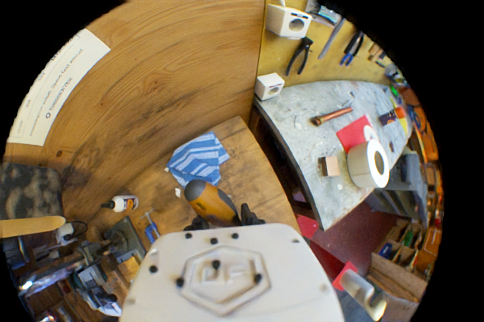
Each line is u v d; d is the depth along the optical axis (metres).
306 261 0.055
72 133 0.131
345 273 0.417
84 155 0.207
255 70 0.230
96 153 0.236
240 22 0.079
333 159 0.315
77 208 0.361
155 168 0.490
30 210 0.056
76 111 0.103
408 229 0.652
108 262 0.564
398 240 0.890
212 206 0.122
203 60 0.162
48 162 0.116
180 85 0.208
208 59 0.163
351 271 0.401
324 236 1.276
